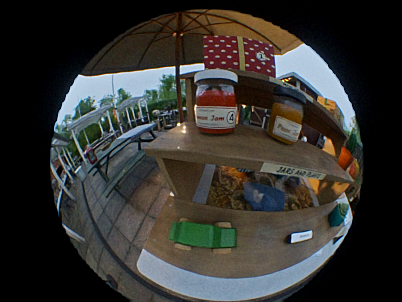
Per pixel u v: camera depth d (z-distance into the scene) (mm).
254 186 373
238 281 87
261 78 116
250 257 95
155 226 151
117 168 1630
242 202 321
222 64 126
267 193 335
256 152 103
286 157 95
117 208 846
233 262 93
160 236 134
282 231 119
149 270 99
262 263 76
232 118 121
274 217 154
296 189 321
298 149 117
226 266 88
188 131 167
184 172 243
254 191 352
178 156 116
